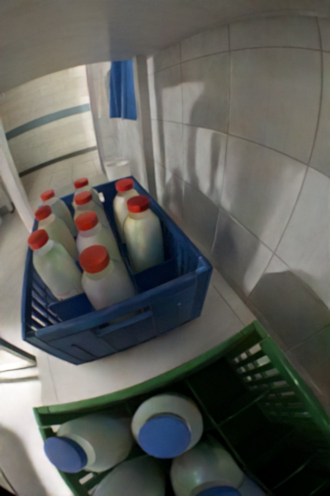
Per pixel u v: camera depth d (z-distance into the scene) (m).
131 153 1.095
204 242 0.628
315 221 0.231
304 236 0.261
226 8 0.089
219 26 0.171
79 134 2.414
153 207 0.419
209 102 0.339
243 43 0.169
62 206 0.427
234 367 0.283
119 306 0.226
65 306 0.331
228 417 0.164
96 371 0.310
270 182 0.295
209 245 0.602
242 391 0.254
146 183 0.712
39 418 0.100
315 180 0.206
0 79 0.170
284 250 0.316
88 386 0.281
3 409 0.271
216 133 0.372
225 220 0.474
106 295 0.235
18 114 1.653
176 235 0.343
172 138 0.564
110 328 0.261
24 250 0.965
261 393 0.185
